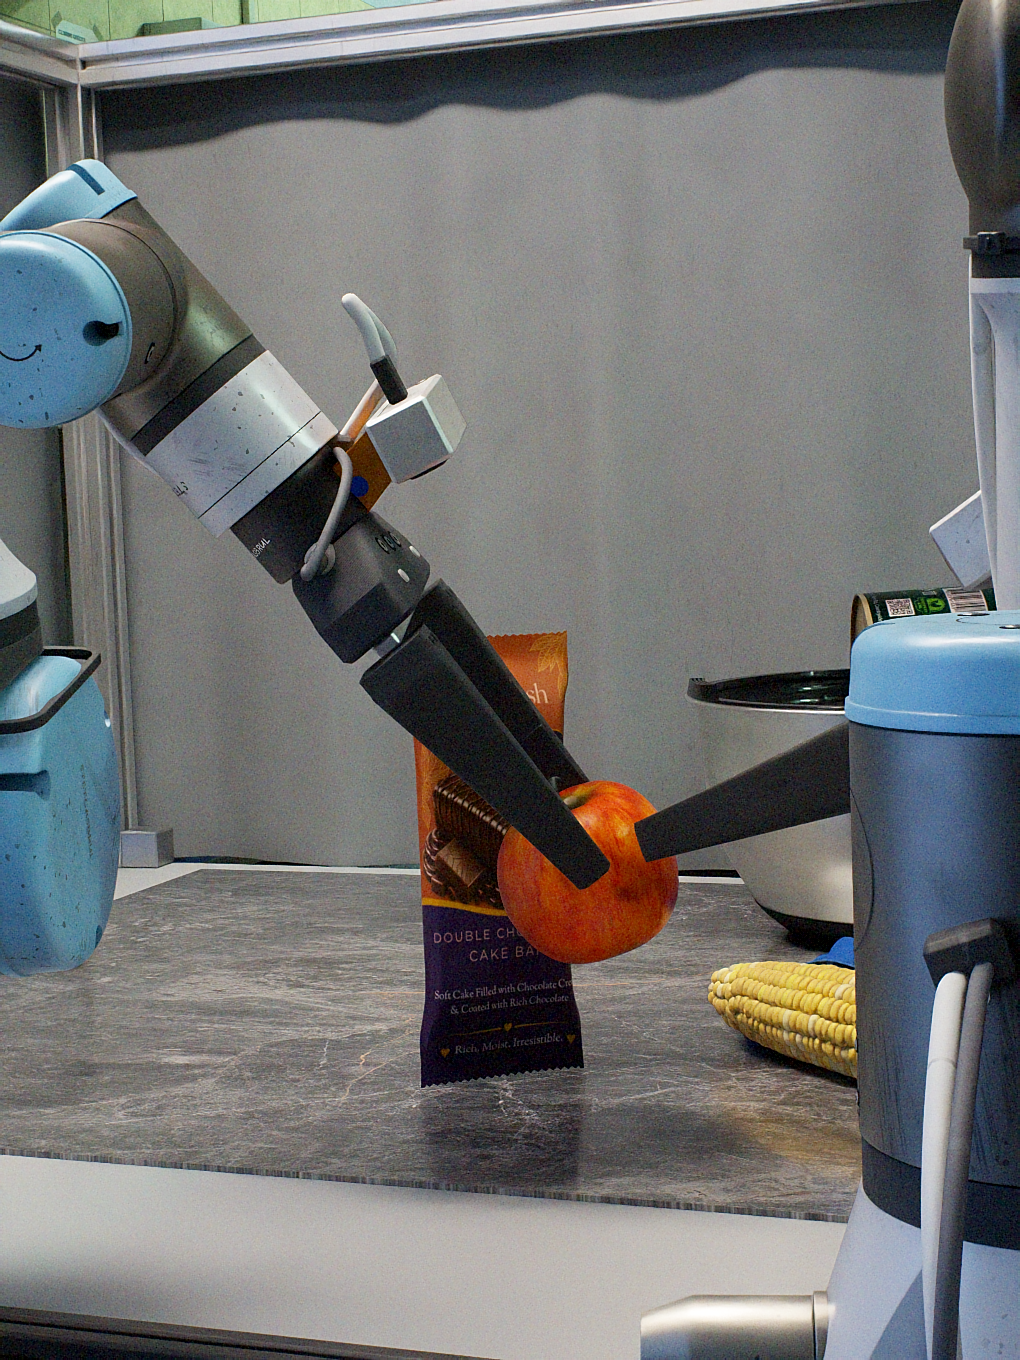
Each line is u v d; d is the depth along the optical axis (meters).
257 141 1.589
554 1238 0.792
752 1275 0.748
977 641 0.452
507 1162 0.875
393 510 1.586
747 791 0.795
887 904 0.472
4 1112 0.975
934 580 1.463
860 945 0.487
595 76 1.501
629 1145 0.891
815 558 1.471
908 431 1.457
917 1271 0.469
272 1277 0.763
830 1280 0.506
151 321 0.773
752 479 1.489
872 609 1.243
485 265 1.539
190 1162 0.890
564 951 0.870
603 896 0.858
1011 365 0.625
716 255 1.491
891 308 1.451
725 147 1.479
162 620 1.663
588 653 1.535
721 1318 0.500
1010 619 0.489
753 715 1.212
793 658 1.483
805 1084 0.972
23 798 0.587
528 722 0.918
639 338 1.512
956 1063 0.421
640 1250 0.777
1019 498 0.630
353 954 1.283
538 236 1.531
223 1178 0.877
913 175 1.442
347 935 1.339
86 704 0.634
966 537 0.729
